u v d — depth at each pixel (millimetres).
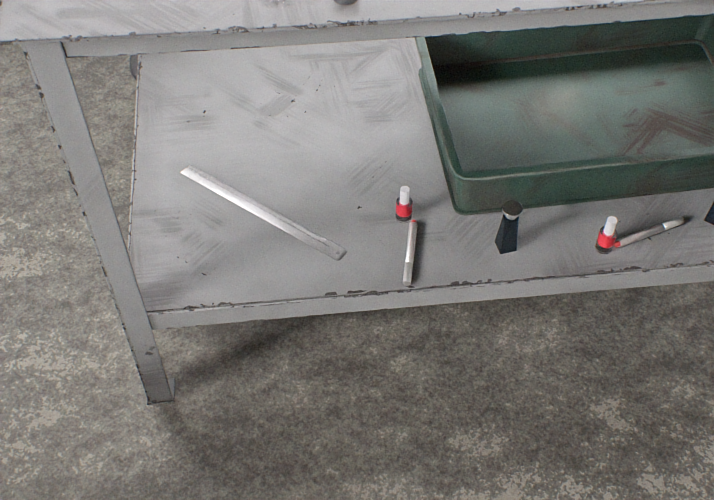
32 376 1716
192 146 1710
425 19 1072
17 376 1716
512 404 1686
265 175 1668
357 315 1801
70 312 1801
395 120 1756
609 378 1721
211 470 1605
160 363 1589
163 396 1670
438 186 1655
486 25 1120
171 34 1050
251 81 1818
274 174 1670
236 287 1518
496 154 1687
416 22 1105
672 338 1776
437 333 1777
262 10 1074
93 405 1680
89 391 1697
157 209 1617
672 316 1806
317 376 1718
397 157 1698
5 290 1831
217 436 1644
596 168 1541
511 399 1692
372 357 1744
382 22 1068
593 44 1845
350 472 1604
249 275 1533
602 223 1606
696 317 1805
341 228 1595
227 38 1092
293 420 1663
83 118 1157
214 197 1635
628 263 1554
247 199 1631
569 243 1579
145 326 1503
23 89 2175
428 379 1716
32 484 1590
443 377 1719
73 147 1192
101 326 1782
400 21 1070
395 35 1116
